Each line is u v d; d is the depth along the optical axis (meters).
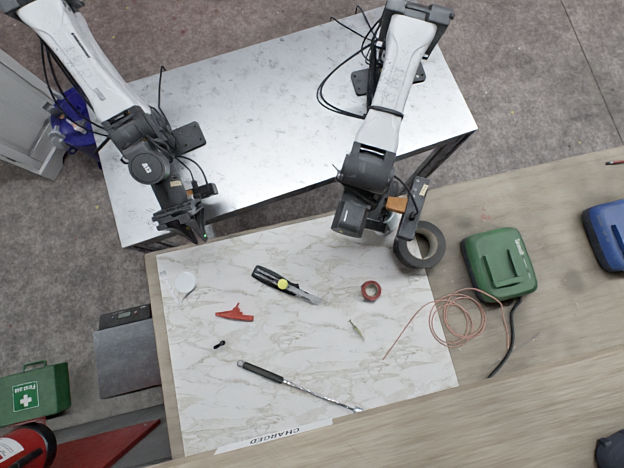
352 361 0.759
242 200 0.809
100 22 1.954
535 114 1.869
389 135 0.460
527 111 1.872
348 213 0.521
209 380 0.748
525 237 0.818
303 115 0.852
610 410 0.318
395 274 0.797
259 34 1.949
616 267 0.765
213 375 0.750
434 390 0.749
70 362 1.600
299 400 0.742
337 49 0.889
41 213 1.736
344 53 0.887
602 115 1.871
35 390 1.491
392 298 0.786
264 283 0.778
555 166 0.854
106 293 1.662
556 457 0.310
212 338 0.765
